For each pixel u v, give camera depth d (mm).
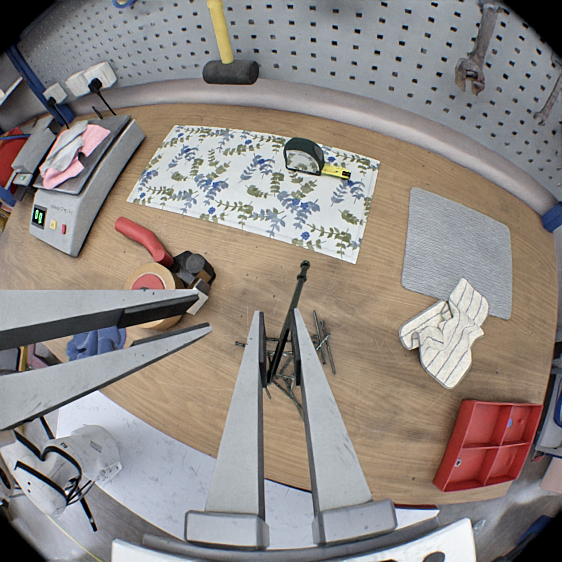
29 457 266
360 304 447
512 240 450
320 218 491
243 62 373
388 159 518
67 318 66
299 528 491
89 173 456
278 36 336
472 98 299
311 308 452
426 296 440
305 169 501
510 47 135
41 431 1152
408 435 382
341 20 266
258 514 54
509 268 432
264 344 122
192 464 559
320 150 463
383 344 427
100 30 286
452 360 405
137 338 461
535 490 720
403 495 348
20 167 486
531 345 388
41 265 531
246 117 577
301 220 492
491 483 286
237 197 515
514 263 437
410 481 355
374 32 269
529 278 425
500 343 401
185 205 521
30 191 571
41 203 493
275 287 466
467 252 449
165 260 459
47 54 296
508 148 345
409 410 394
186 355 447
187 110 609
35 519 834
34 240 558
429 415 387
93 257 515
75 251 494
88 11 198
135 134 541
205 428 413
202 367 440
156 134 594
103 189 519
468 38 183
